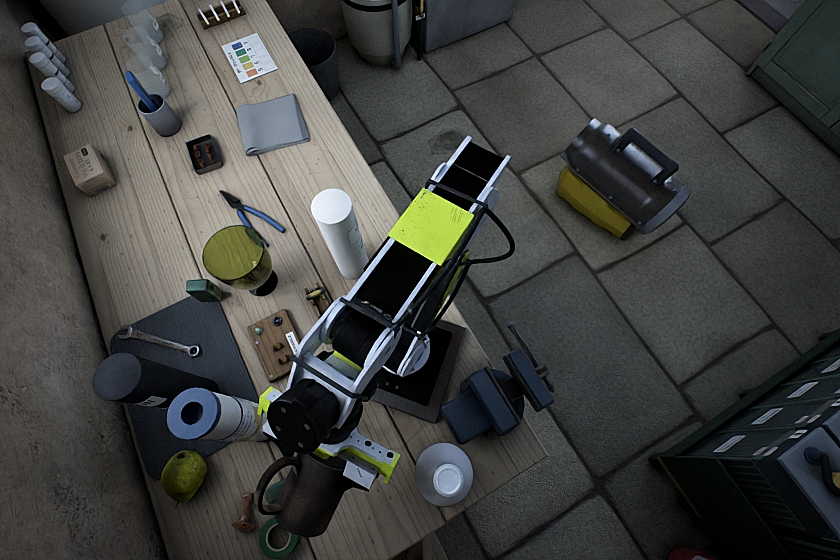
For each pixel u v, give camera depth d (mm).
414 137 2090
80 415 680
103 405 737
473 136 2094
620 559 1433
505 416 646
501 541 1454
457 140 2084
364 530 698
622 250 1865
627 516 1481
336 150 982
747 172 2019
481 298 1789
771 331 1730
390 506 711
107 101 1039
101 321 830
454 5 2121
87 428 682
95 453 671
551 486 1518
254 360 802
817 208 1946
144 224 911
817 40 1891
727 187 1987
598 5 2448
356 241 735
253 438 680
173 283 860
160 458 734
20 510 509
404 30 2095
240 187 945
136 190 943
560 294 1789
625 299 1781
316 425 389
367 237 899
